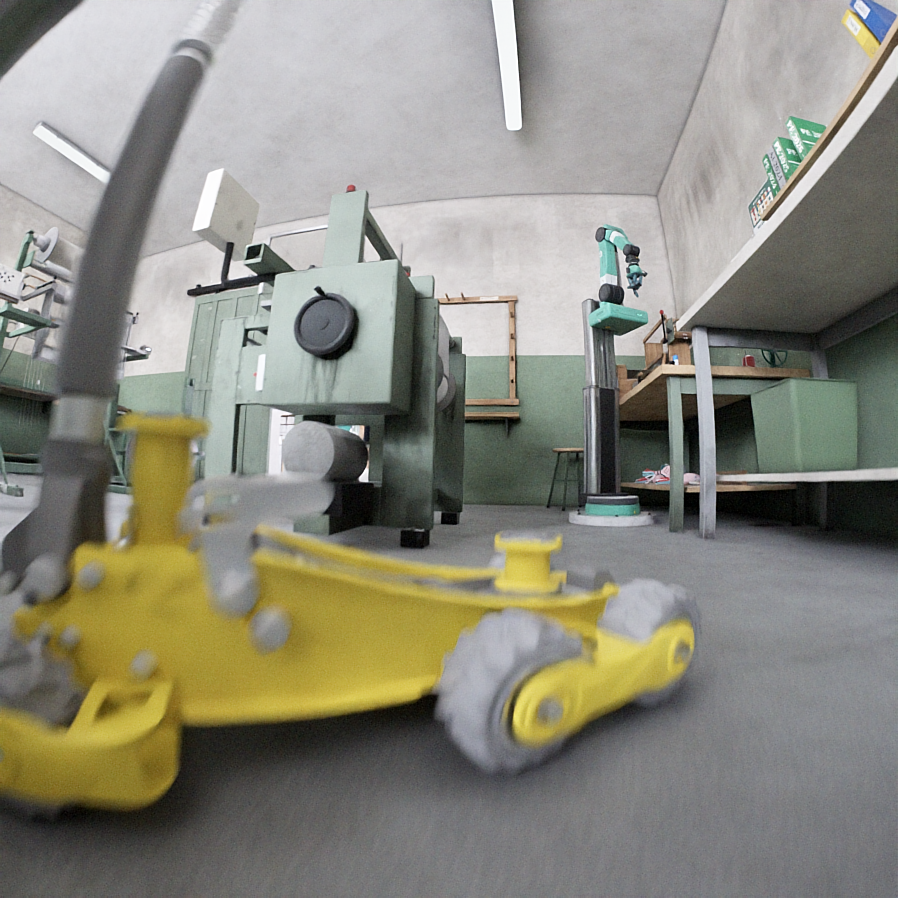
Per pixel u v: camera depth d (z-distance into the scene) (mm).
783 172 1282
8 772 107
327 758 288
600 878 152
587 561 1161
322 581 301
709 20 1579
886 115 354
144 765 181
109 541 320
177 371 4390
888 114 349
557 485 3480
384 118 2867
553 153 3203
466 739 271
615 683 309
